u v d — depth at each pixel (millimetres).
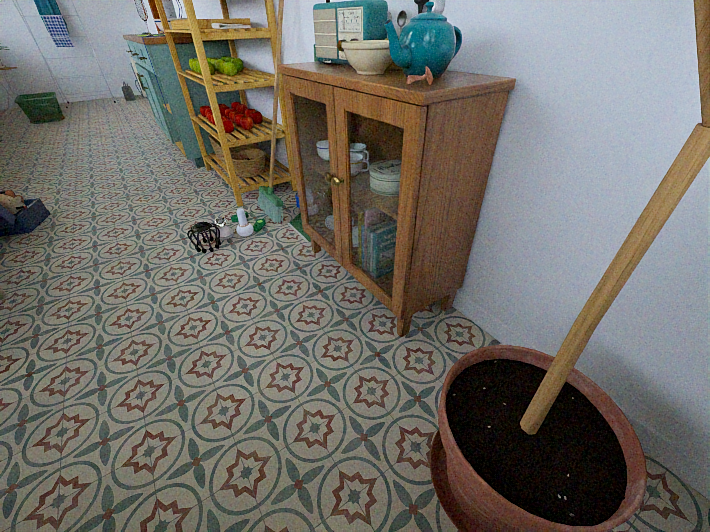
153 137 3329
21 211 1803
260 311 1285
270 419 934
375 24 927
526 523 506
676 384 741
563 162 773
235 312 1283
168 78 2200
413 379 1029
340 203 1127
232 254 1607
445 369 1056
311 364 1081
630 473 563
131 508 767
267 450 866
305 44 1523
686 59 554
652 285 712
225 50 2302
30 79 4672
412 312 1081
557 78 722
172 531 731
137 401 986
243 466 836
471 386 709
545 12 698
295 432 903
